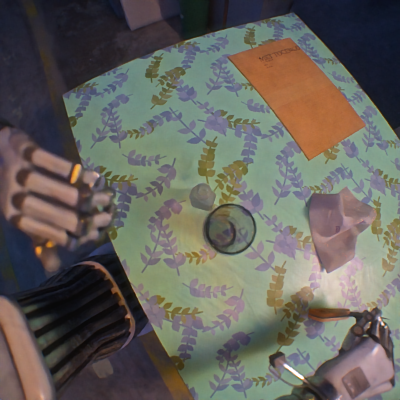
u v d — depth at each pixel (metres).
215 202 0.501
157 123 0.542
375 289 0.455
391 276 0.460
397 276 0.460
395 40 1.517
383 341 0.298
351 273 0.464
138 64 0.585
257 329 0.443
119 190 0.507
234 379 0.419
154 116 0.546
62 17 1.579
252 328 0.444
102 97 0.562
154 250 0.480
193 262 0.475
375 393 0.271
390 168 0.519
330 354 0.426
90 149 0.530
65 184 0.178
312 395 0.257
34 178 0.163
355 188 0.507
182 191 0.506
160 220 0.493
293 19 0.635
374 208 0.496
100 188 0.509
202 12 1.200
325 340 0.433
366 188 0.507
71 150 1.295
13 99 1.398
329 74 0.582
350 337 0.308
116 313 0.509
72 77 1.421
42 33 1.539
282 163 0.520
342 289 0.457
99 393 1.004
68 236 0.185
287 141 0.532
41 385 0.239
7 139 0.192
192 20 1.252
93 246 1.177
